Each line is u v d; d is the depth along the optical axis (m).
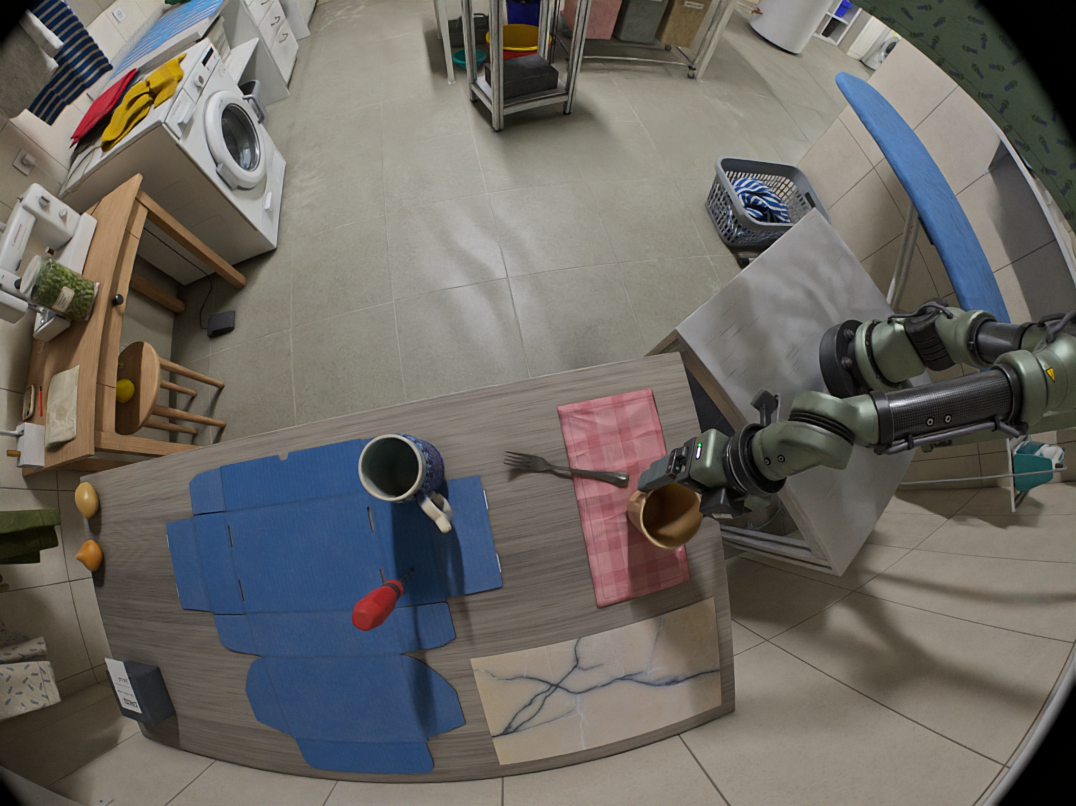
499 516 0.516
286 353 1.363
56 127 0.497
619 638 0.485
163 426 1.097
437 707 0.462
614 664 0.478
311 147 1.556
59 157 0.567
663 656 0.479
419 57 1.693
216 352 1.367
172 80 0.609
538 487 0.522
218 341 1.374
